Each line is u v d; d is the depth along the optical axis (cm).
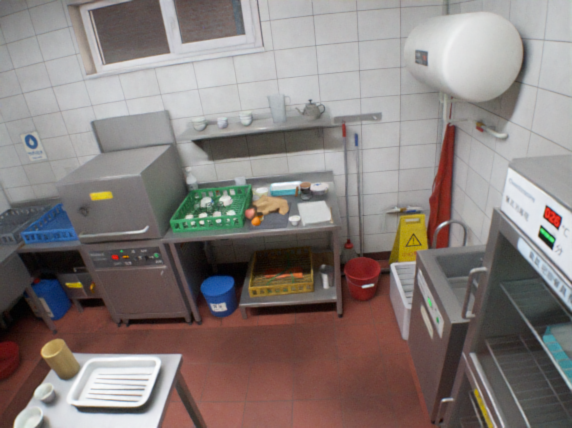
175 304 255.2
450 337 140.2
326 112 254.2
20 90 250.3
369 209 293.0
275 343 244.9
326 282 259.4
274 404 201.6
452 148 235.9
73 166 281.2
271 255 310.4
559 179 71.9
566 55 116.4
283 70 241.9
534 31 133.3
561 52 118.9
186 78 245.9
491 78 141.6
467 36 134.8
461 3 197.4
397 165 273.5
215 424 192.9
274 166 277.0
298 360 229.5
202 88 249.3
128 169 214.6
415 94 246.7
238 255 319.7
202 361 236.3
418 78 190.7
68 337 266.7
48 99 253.9
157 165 229.9
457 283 180.4
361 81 243.9
